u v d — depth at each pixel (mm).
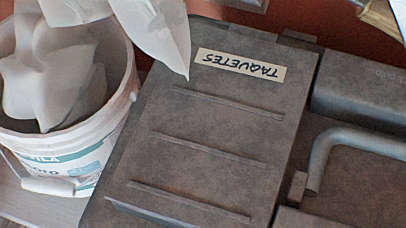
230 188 465
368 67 525
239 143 487
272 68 527
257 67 528
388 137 497
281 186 493
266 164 474
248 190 464
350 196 486
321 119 527
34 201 751
